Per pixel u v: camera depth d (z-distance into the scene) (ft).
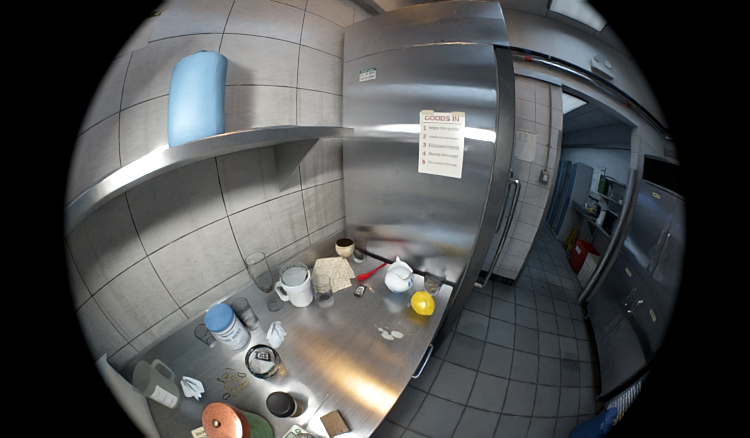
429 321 1.725
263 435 0.449
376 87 1.741
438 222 2.039
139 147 0.409
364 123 2.042
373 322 1.737
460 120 1.449
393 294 2.110
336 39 1.556
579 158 6.846
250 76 1.040
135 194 0.488
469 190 1.696
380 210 2.443
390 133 1.923
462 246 1.971
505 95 1.085
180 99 0.385
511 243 5.070
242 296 1.604
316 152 2.141
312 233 2.487
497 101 1.179
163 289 0.799
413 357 1.353
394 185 2.177
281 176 1.702
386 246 2.632
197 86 0.424
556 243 8.079
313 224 2.461
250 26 0.658
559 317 3.564
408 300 2.017
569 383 1.408
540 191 3.928
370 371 1.235
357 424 0.777
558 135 2.891
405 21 1.107
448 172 1.748
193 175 0.980
